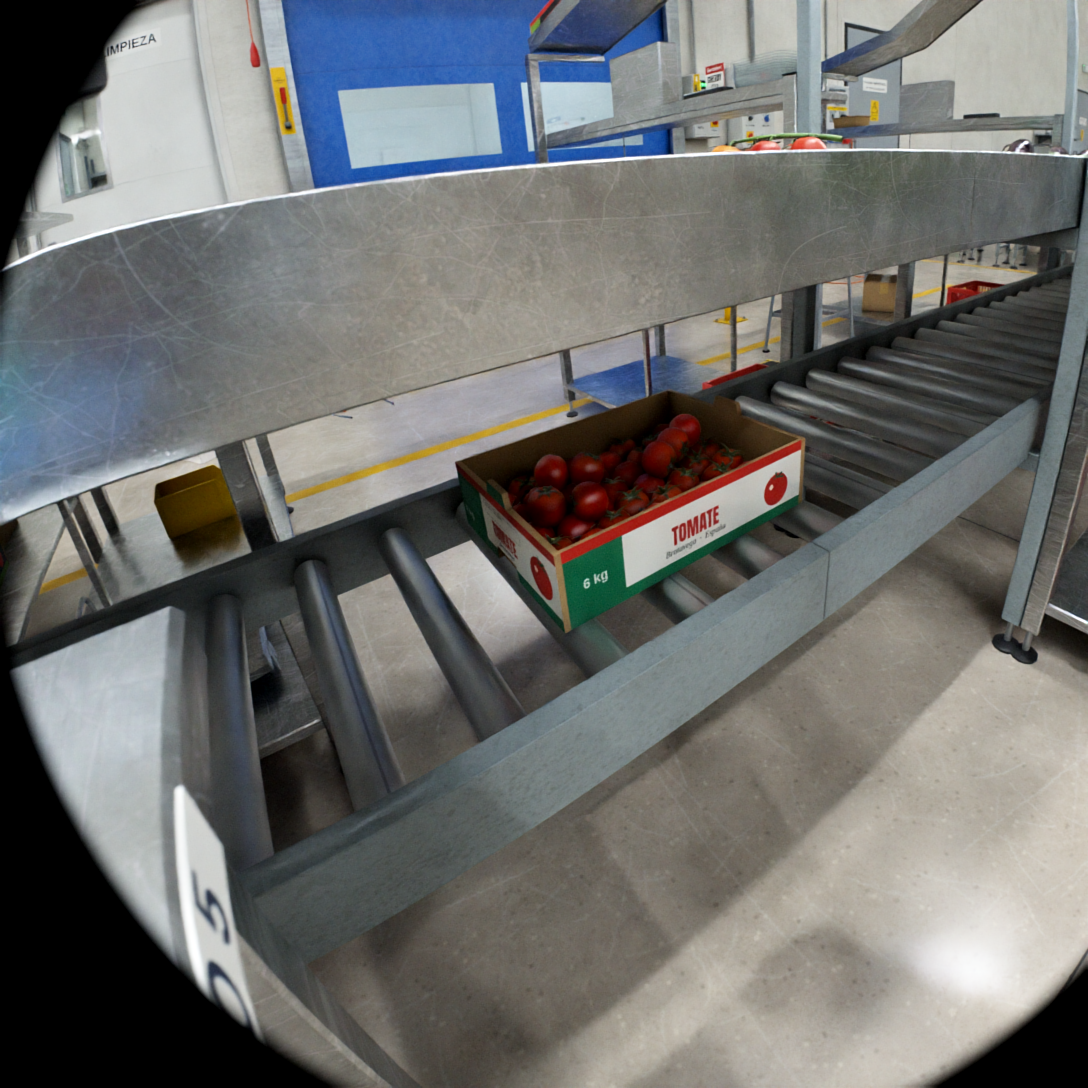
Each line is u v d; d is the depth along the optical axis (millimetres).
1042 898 735
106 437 235
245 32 2444
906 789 938
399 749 1102
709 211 404
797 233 464
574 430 908
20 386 205
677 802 967
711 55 4045
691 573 1535
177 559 1500
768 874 842
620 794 990
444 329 318
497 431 2558
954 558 1487
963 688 1112
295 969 225
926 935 728
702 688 602
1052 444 995
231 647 641
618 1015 686
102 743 140
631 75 1742
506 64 3192
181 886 109
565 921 804
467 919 811
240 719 545
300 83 2620
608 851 899
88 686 161
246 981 186
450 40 2975
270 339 268
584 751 520
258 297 259
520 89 3278
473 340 330
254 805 461
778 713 1114
